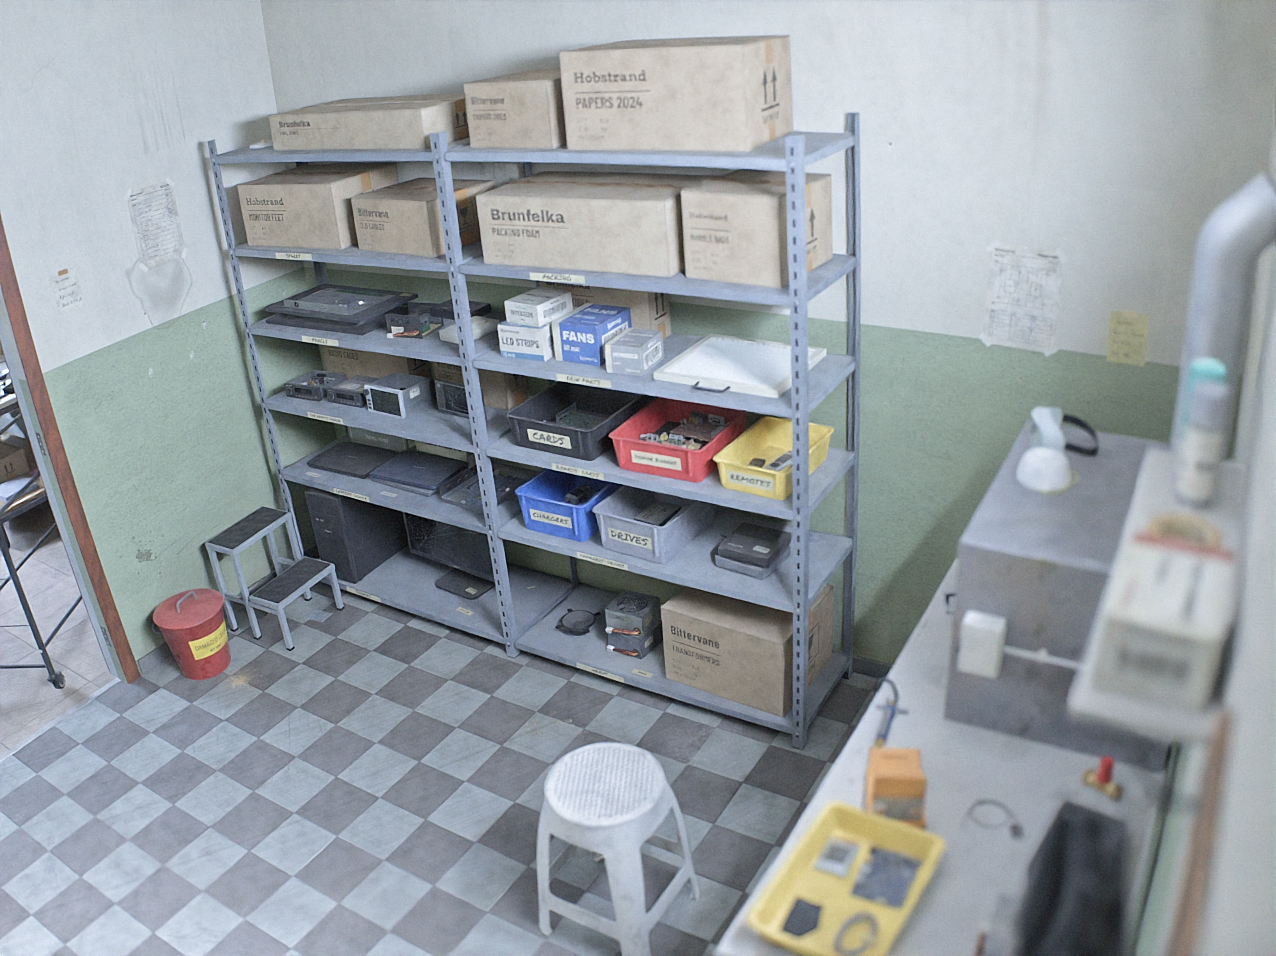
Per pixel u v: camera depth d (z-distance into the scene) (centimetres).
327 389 404.9
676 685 359.9
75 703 381.4
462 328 338.7
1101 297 273.7
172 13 357.9
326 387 411.5
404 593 426.7
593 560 350.7
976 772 201.5
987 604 200.7
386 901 288.9
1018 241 280.1
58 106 327.0
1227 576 113.5
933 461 321.9
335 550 431.3
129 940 275.3
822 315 322.0
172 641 382.2
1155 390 275.5
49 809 326.4
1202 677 106.1
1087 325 279.0
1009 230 280.2
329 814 322.9
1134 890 168.9
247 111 397.7
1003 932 155.5
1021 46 257.6
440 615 410.2
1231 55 230.2
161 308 380.9
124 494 379.8
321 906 287.7
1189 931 68.0
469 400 350.4
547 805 257.8
